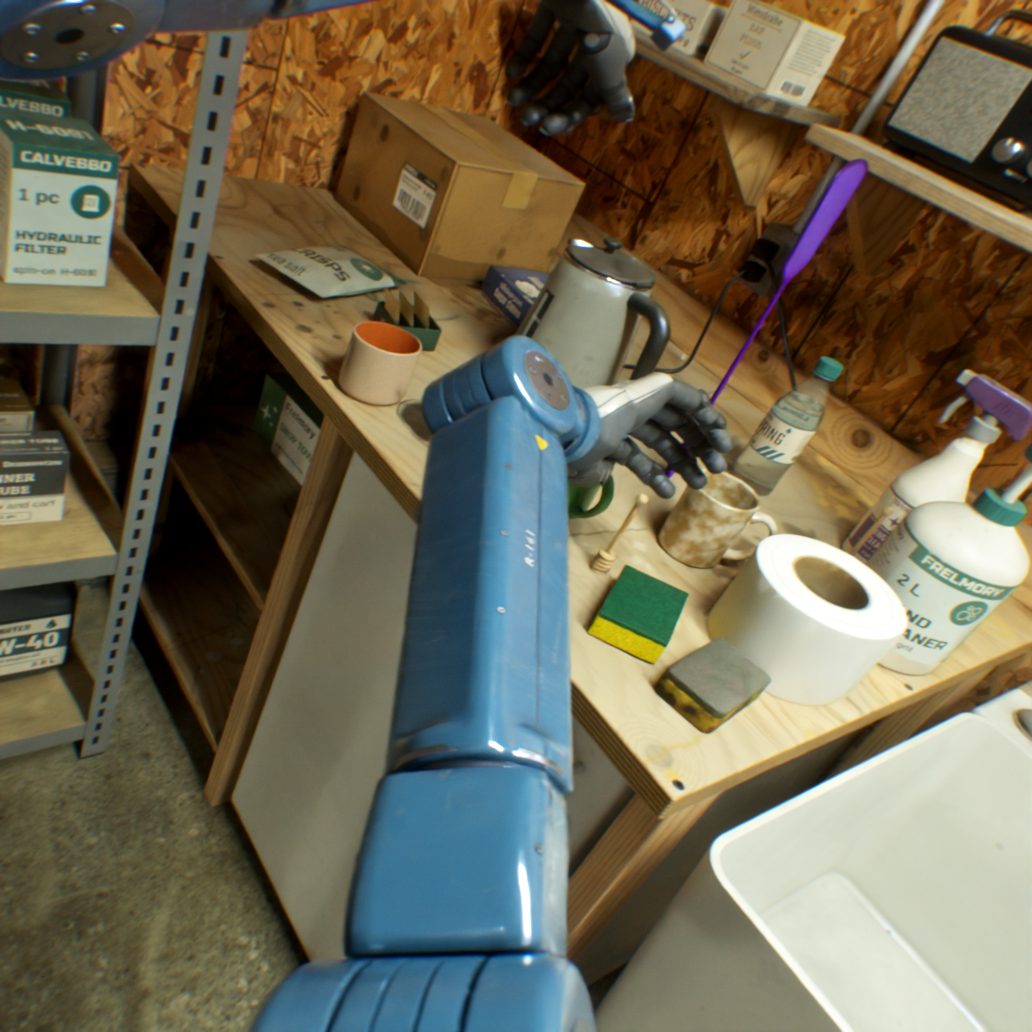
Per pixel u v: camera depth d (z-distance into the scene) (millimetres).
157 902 1406
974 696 1306
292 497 1543
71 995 1271
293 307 1220
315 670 1251
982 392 1037
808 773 1267
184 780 1585
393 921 356
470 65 1647
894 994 1069
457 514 520
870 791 989
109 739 1602
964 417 1271
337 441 1117
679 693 808
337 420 1060
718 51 1325
